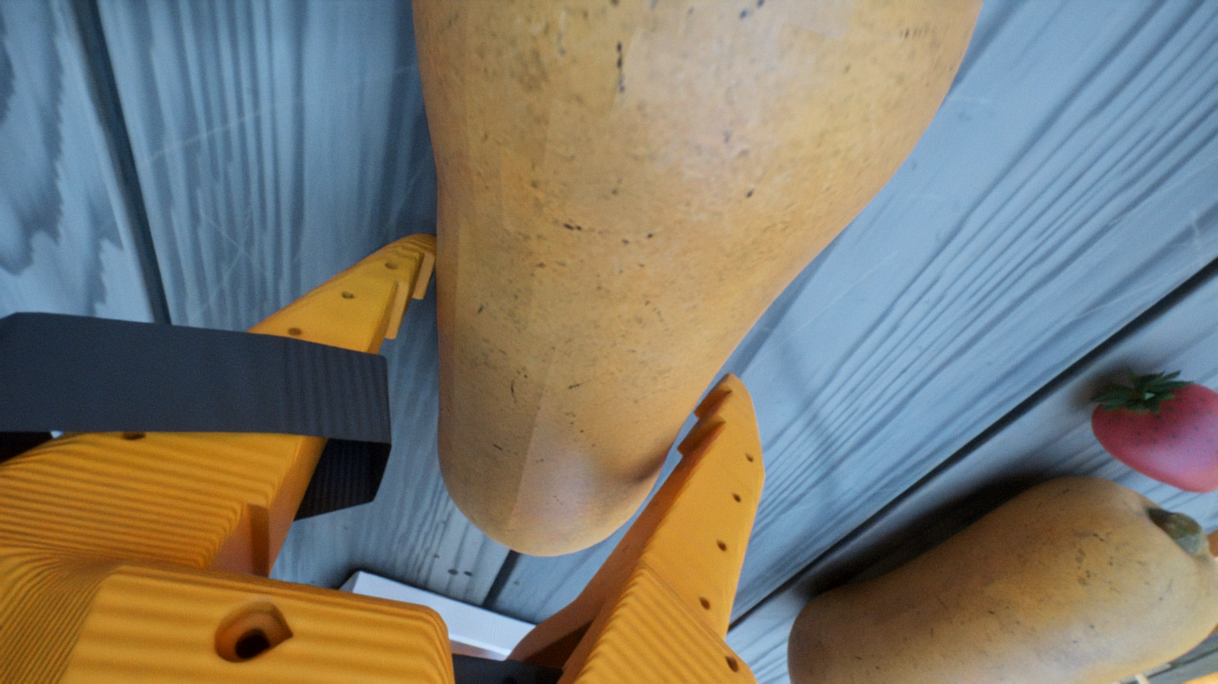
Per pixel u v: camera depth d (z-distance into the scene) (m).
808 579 0.206
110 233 0.112
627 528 0.184
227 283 0.120
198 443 0.052
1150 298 0.117
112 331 0.052
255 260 0.116
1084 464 0.155
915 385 0.136
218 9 0.085
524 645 0.073
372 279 0.078
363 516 0.184
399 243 0.088
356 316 0.072
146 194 0.106
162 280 0.121
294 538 0.195
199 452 0.051
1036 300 0.118
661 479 0.165
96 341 0.051
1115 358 0.128
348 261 0.115
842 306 0.120
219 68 0.091
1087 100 0.091
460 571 0.209
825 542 0.188
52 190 0.106
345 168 0.102
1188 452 0.115
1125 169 0.098
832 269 0.114
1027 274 0.113
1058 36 0.084
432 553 0.200
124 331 0.053
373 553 0.201
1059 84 0.089
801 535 0.185
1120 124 0.093
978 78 0.089
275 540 0.060
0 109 0.096
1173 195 0.101
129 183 0.109
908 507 0.172
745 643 0.250
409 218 0.108
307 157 0.100
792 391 0.138
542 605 0.227
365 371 0.066
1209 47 0.085
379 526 0.188
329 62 0.089
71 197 0.107
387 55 0.088
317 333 0.067
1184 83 0.088
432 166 0.101
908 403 0.140
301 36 0.087
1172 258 0.110
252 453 0.053
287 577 0.216
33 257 0.117
